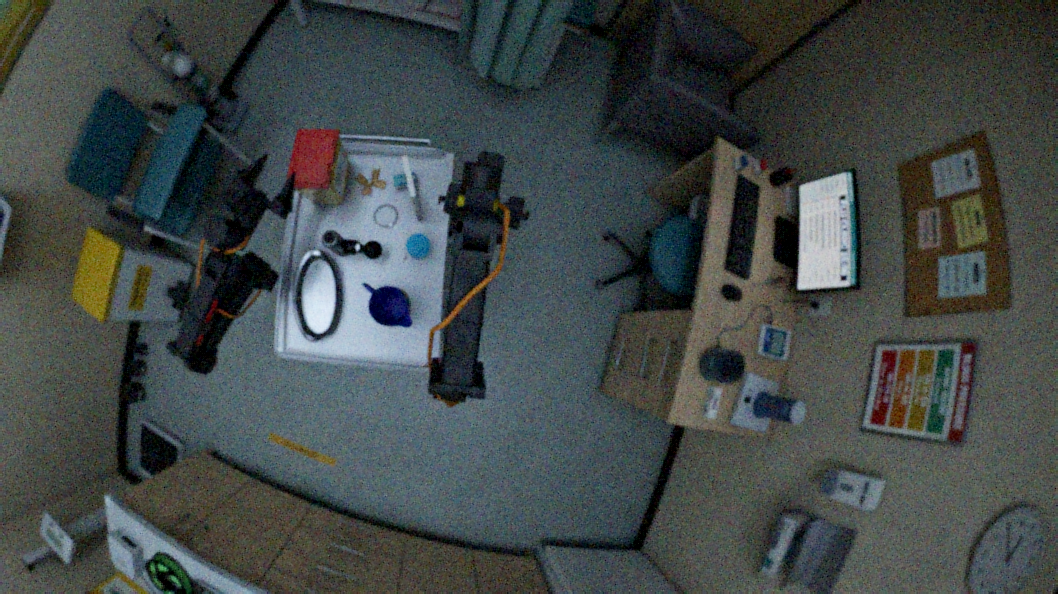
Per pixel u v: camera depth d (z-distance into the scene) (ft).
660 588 4.314
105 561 1.919
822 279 3.829
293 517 4.200
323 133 2.605
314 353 2.910
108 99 2.729
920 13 2.366
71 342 2.957
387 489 5.450
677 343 4.478
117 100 2.900
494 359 6.102
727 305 4.341
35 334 2.130
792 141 5.420
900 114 3.064
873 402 2.831
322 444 5.349
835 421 3.308
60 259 2.623
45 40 1.234
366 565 3.852
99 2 1.838
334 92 6.153
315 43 6.193
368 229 3.140
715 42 5.382
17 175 1.507
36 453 1.766
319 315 2.953
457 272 1.669
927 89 2.533
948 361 1.992
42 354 2.265
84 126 2.499
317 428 5.373
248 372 5.246
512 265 6.367
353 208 3.137
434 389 1.687
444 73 6.608
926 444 1.954
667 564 4.939
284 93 5.956
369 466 5.454
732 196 4.587
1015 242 1.324
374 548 4.325
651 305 6.768
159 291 4.310
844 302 3.752
